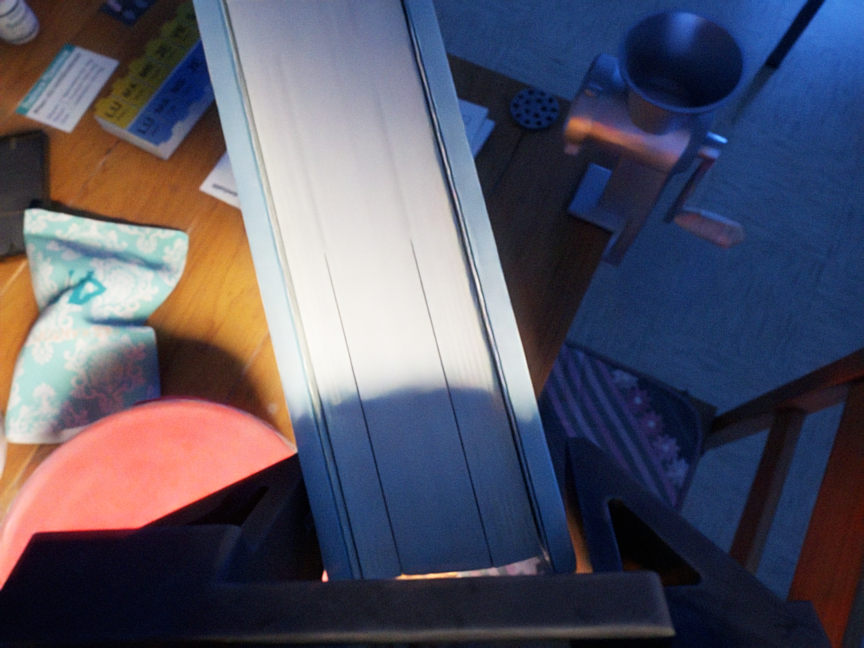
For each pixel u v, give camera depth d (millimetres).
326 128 121
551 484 117
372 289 122
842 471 537
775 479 658
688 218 621
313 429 117
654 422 861
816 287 1437
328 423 123
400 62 120
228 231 668
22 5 728
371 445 124
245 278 650
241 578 89
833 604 468
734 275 1450
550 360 616
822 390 627
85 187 689
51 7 772
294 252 121
